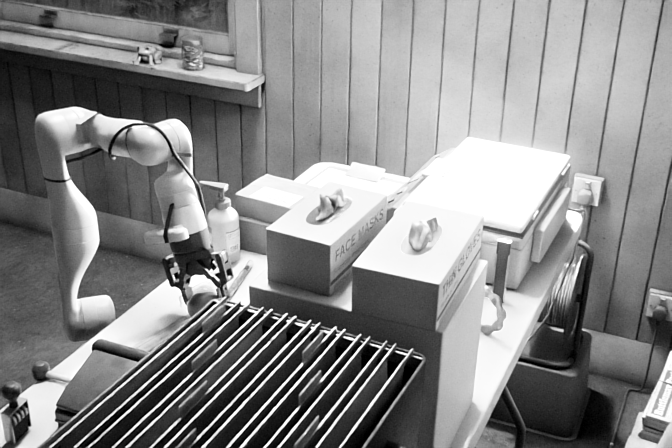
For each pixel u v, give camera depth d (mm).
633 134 2531
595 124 2562
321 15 2766
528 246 1878
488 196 1926
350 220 1338
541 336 2684
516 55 2571
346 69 2803
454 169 2051
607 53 2468
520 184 1988
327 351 1191
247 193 1961
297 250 1297
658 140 2510
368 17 2703
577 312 2829
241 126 3052
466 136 2735
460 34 2612
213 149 3133
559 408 2563
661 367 2777
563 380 2527
